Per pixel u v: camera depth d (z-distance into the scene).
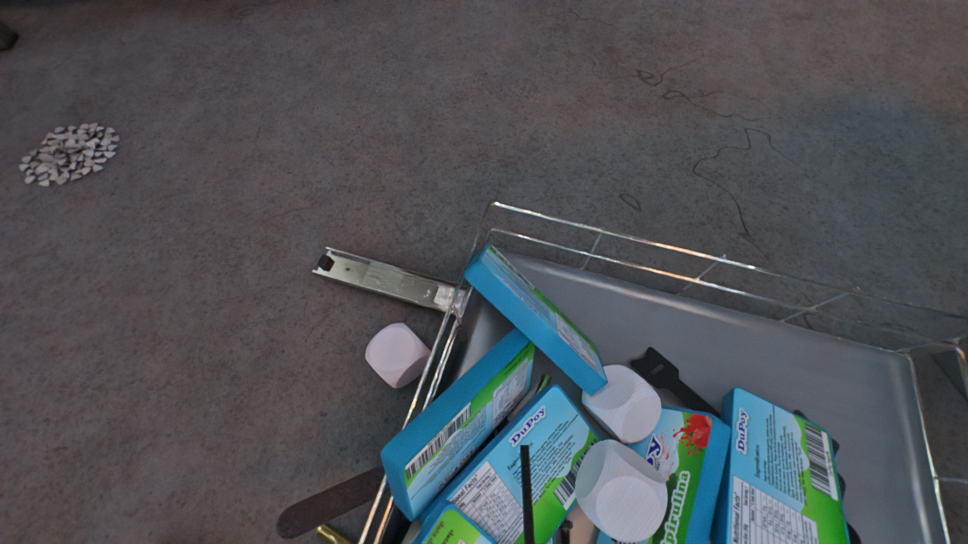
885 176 0.495
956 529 0.332
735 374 0.372
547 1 0.690
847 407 0.360
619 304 0.403
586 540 0.313
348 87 0.603
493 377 0.279
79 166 0.539
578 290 0.410
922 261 0.441
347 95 0.595
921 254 0.445
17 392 0.405
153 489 0.360
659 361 0.370
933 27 0.619
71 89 0.614
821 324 0.412
